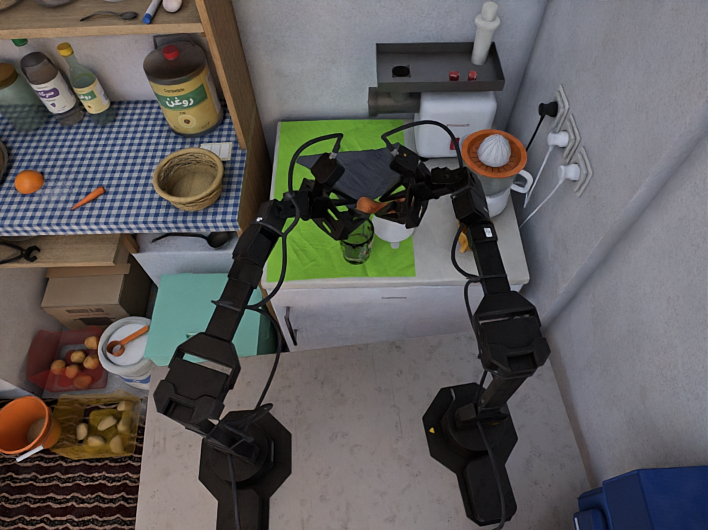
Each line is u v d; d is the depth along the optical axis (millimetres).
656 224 843
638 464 909
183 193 1245
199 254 1737
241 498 980
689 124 698
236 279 779
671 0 723
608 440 1022
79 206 1232
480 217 840
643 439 892
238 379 1165
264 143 1579
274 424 1101
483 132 1206
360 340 1541
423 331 1486
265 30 1258
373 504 1021
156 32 1020
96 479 1737
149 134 1366
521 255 1237
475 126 1279
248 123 1351
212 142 1346
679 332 786
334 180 842
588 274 1087
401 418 1114
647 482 614
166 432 1102
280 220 825
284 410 1126
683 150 745
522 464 1059
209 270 1837
